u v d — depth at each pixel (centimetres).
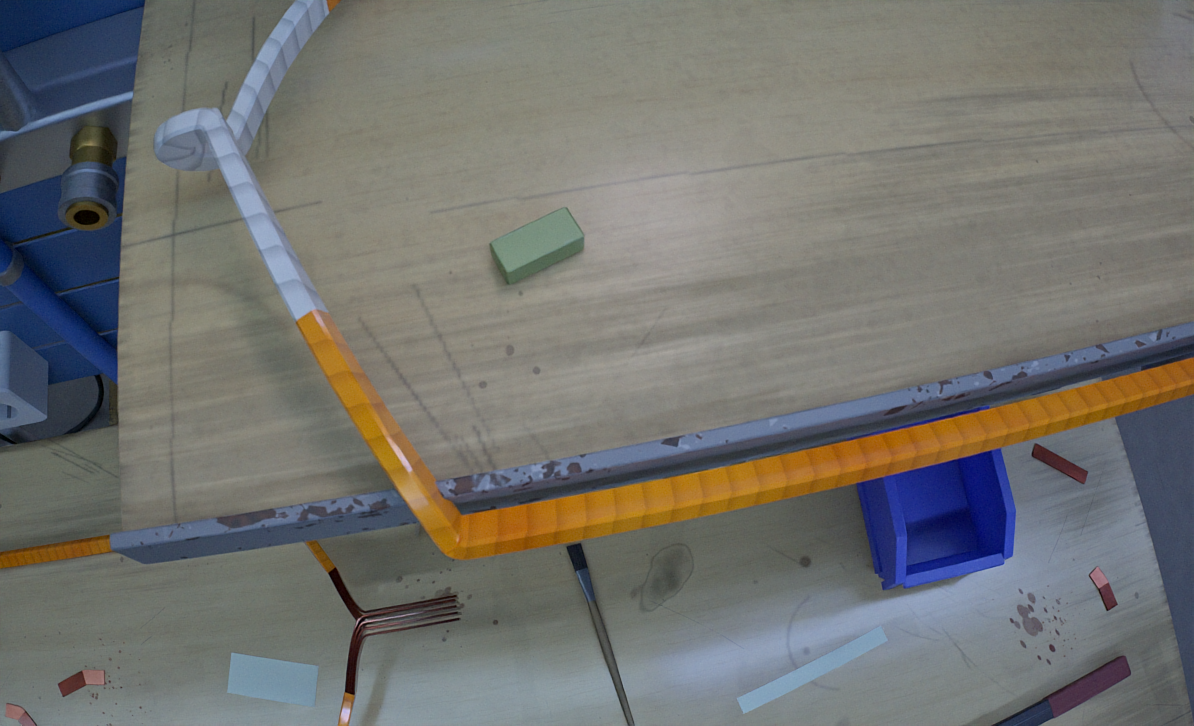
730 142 34.3
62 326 60.8
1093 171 34.2
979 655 67.8
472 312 31.7
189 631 68.7
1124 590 69.3
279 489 29.3
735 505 28.4
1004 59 36.3
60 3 37.4
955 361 30.9
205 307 31.8
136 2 39.1
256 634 68.8
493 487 28.4
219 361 31.0
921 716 66.1
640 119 34.7
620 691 66.9
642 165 33.9
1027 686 66.6
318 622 69.3
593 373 30.8
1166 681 65.9
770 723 66.3
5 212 50.8
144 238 32.9
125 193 33.7
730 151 34.2
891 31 36.7
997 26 37.1
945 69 36.0
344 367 27.1
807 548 71.6
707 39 36.3
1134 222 33.3
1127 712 65.2
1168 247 32.9
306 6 32.7
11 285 53.9
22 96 35.7
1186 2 38.7
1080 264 32.5
